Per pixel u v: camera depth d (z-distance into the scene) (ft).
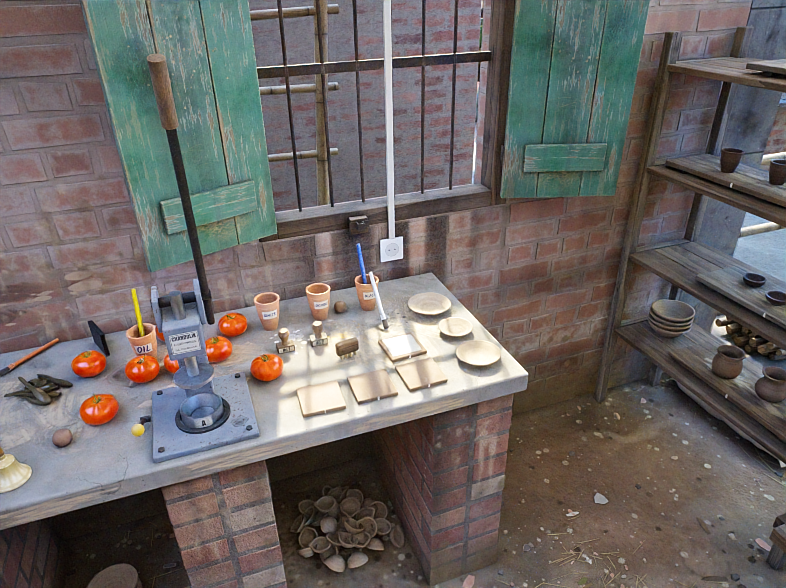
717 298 6.630
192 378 4.414
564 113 6.174
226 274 6.117
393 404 4.830
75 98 4.917
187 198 3.633
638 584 6.332
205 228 5.366
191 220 3.767
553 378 8.692
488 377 5.120
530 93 6.073
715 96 7.281
